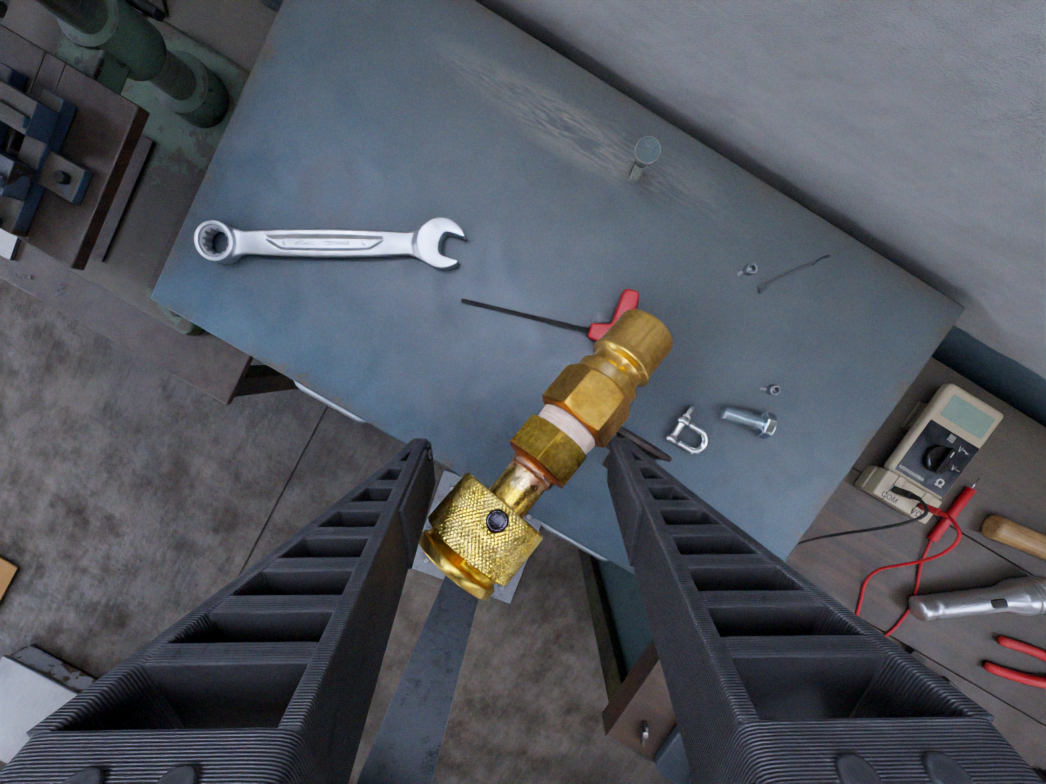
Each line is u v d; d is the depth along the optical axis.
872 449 0.549
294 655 0.060
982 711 0.054
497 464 0.440
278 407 1.440
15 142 0.472
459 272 0.416
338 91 0.398
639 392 0.427
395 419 0.436
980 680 0.585
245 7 0.628
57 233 0.480
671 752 0.595
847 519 0.561
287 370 0.433
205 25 0.633
